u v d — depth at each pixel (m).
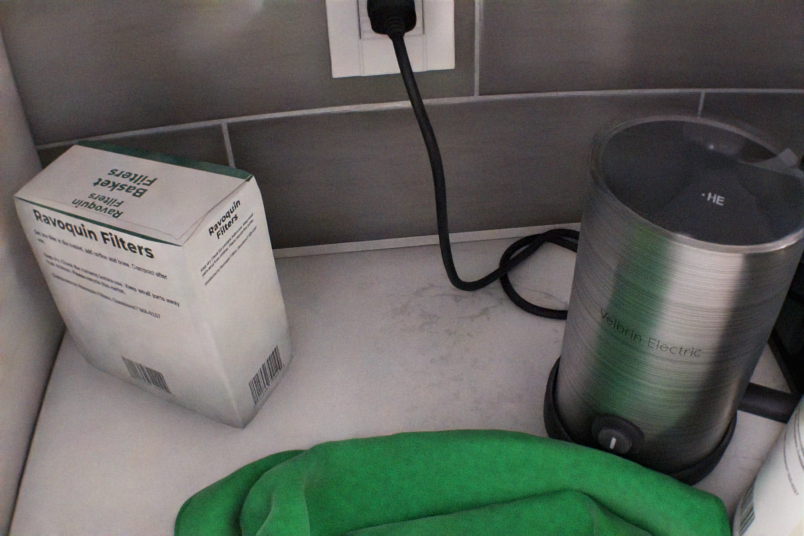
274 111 0.402
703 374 0.260
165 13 0.354
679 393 0.268
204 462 0.341
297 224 0.456
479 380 0.381
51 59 0.359
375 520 0.308
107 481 0.328
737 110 0.432
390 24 0.329
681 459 0.300
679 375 0.262
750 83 0.419
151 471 0.335
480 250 0.468
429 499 0.312
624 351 0.269
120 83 0.377
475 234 0.476
